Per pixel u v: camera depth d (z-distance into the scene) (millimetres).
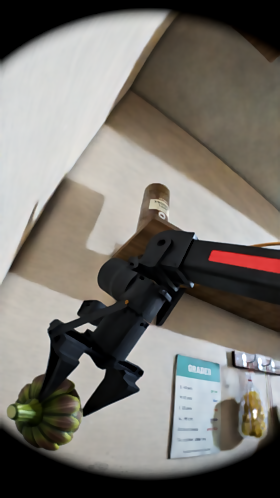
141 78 1523
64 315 533
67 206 705
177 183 1229
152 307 272
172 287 313
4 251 371
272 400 809
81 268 625
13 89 134
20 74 129
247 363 768
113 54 368
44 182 434
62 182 740
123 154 1054
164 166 1241
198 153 1697
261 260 220
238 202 1671
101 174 883
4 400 370
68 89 254
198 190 1346
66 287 572
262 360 873
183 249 276
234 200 1639
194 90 1548
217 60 1354
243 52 1274
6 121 152
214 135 1814
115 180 917
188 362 669
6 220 295
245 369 808
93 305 320
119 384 269
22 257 541
